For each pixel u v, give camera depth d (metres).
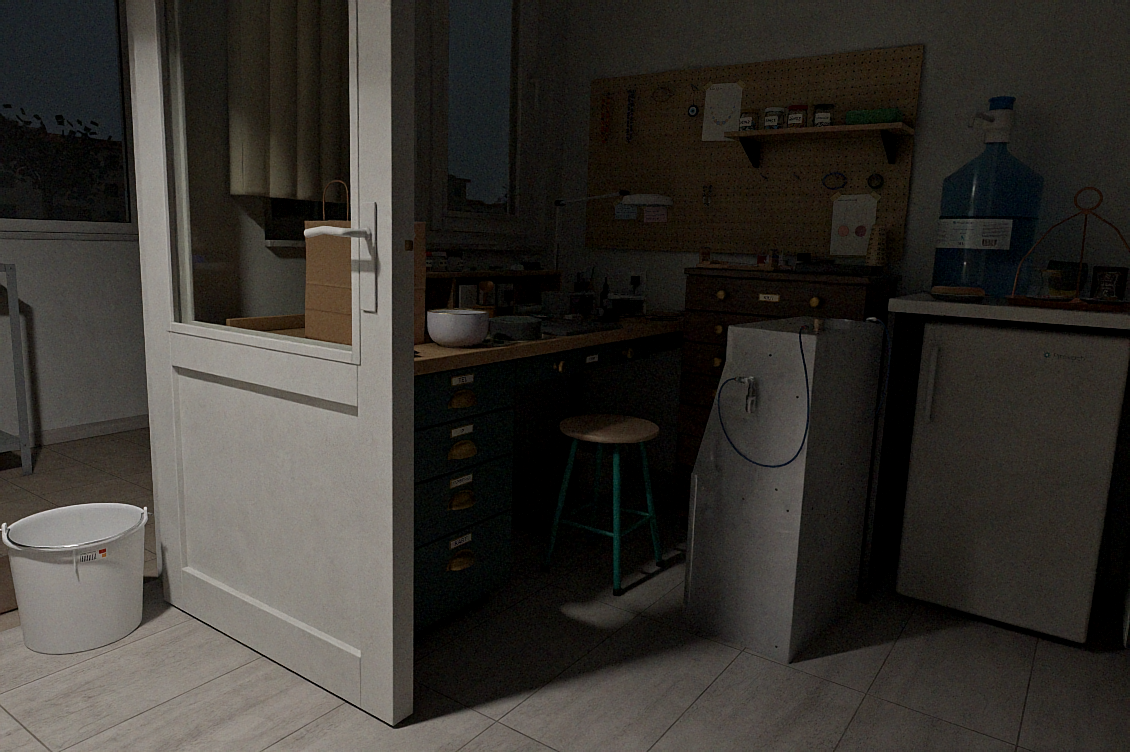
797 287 2.444
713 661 1.943
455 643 1.987
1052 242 2.415
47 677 1.779
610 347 2.469
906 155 2.604
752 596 1.986
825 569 2.046
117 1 3.700
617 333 2.470
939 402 2.148
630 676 1.863
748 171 2.924
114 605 1.918
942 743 1.649
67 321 3.654
